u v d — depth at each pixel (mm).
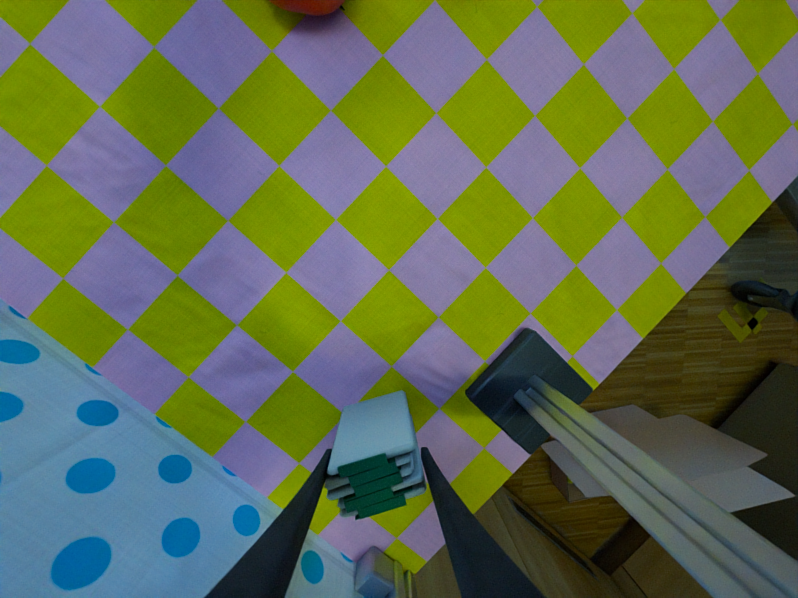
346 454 131
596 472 110
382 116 164
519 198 176
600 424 122
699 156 184
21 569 94
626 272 188
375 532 191
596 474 109
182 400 170
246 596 62
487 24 163
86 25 146
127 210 157
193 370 169
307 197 164
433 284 177
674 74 177
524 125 171
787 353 1108
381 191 168
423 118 166
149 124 153
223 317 167
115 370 165
